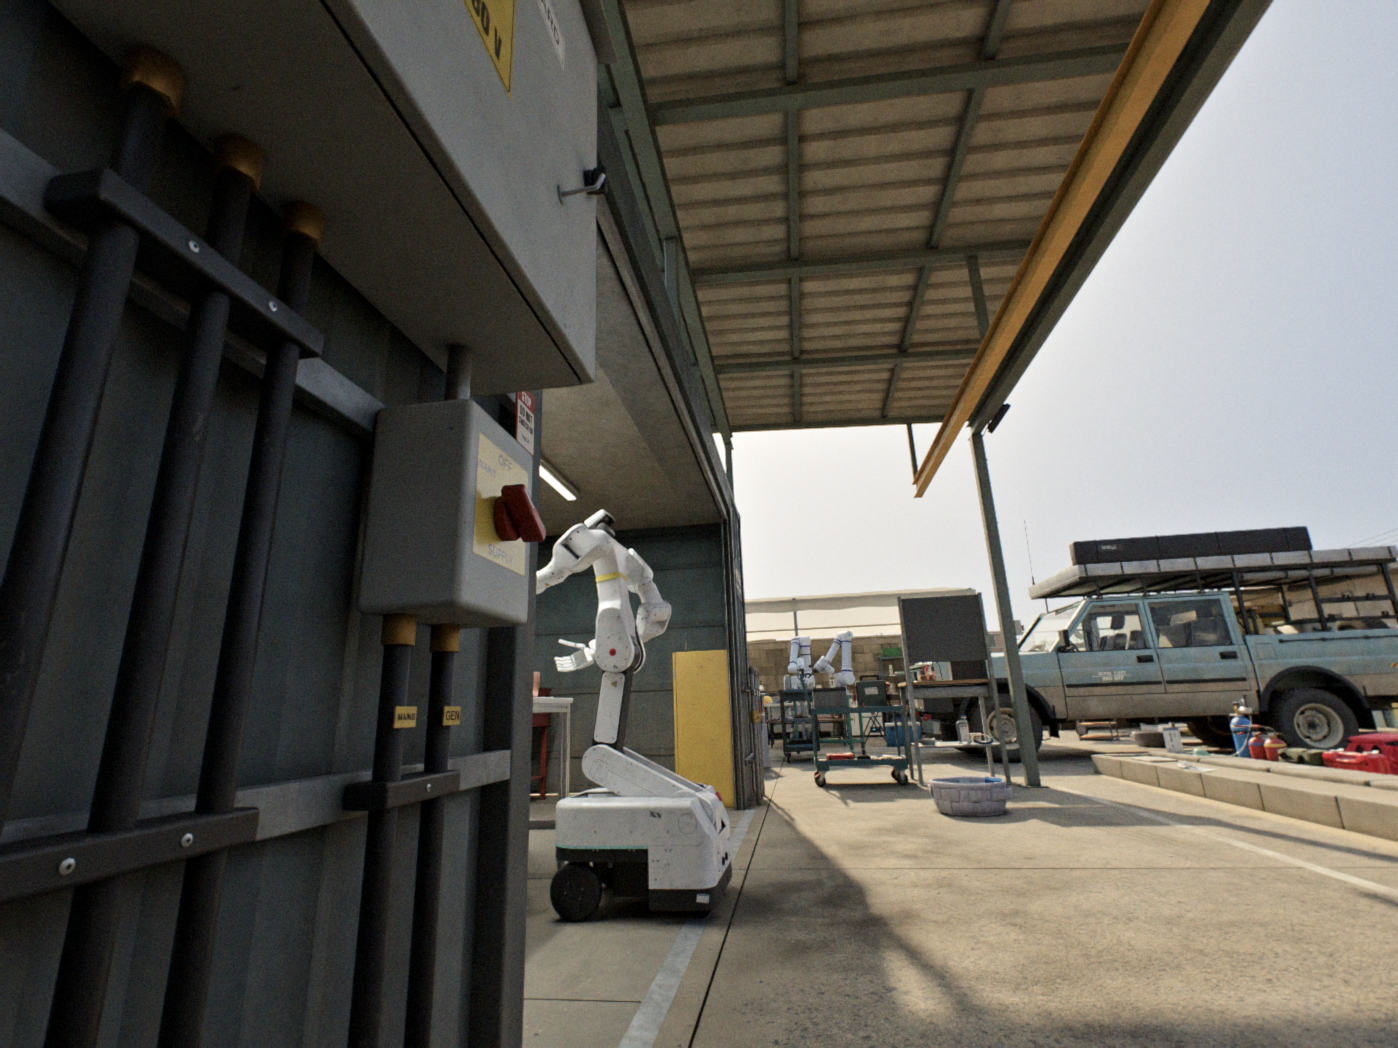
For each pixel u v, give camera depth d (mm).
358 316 724
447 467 668
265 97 473
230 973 512
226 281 472
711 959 1882
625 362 2887
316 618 625
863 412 6336
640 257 2319
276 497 511
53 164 424
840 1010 1539
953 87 2871
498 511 712
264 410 517
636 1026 1487
